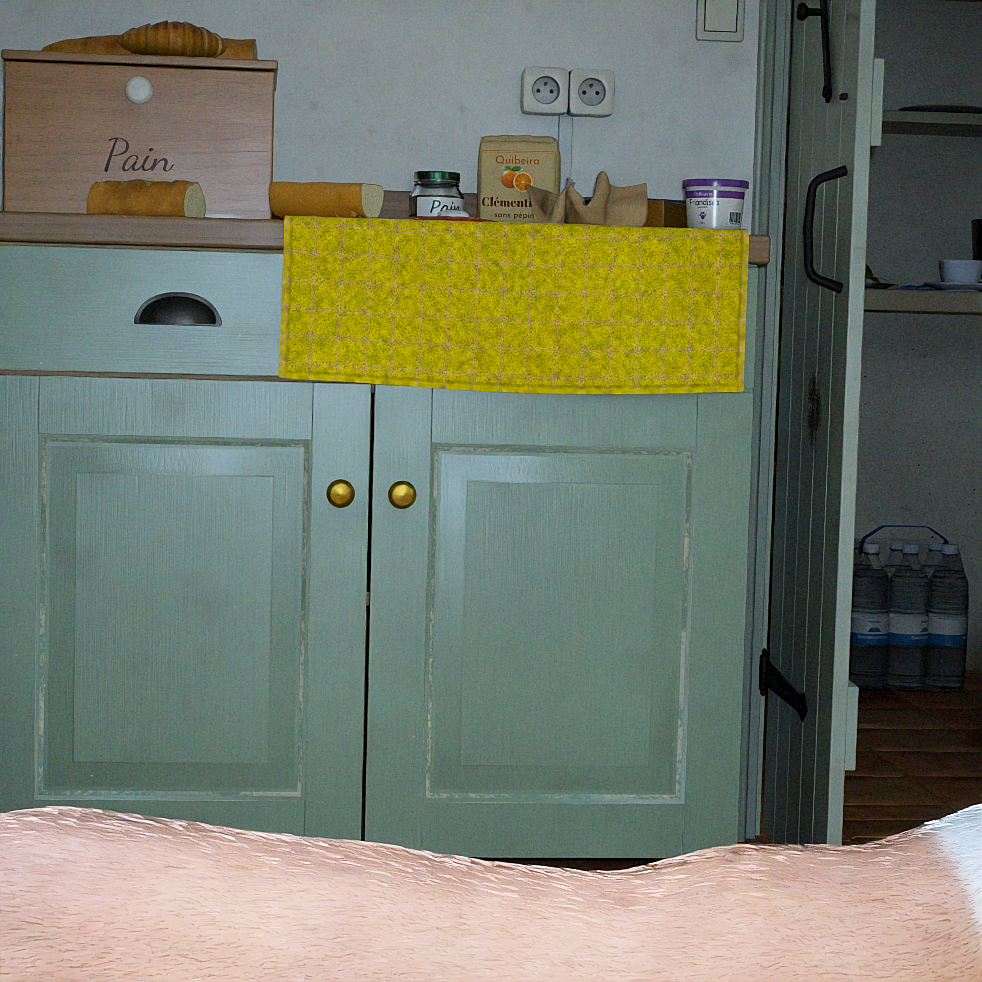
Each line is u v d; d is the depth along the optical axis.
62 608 2.570
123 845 0.871
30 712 2.572
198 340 2.554
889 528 4.874
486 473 2.601
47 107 2.703
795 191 3.062
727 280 2.587
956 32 4.794
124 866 0.863
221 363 2.558
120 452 2.563
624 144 3.109
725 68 3.113
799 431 2.987
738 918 0.876
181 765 2.596
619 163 3.110
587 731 2.636
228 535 2.577
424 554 2.599
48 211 2.713
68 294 2.535
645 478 2.619
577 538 2.615
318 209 2.637
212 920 0.853
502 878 0.896
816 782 2.806
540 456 2.610
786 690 3.018
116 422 2.553
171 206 2.576
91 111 2.709
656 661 2.638
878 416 4.850
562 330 2.560
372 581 2.596
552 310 2.561
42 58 2.694
